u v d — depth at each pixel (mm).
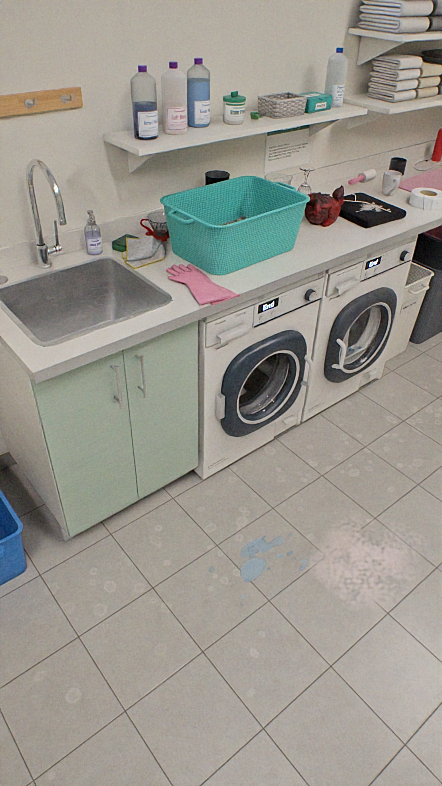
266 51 2197
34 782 1510
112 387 1778
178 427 2105
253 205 2268
